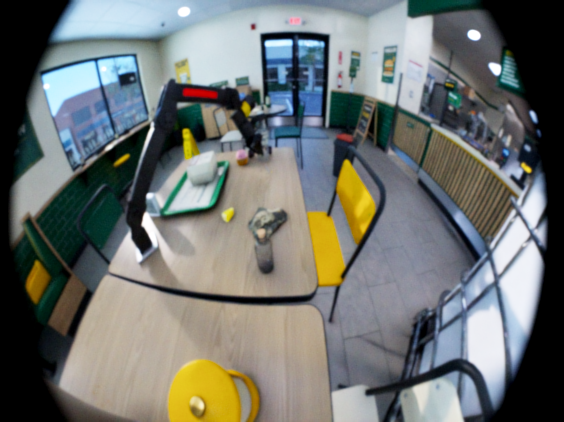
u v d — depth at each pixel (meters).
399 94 2.119
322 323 0.274
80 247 1.249
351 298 1.013
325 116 3.918
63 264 0.591
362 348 0.773
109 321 0.235
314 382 0.204
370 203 0.482
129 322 0.249
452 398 0.095
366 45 2.683
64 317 0.495
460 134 2.264
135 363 0.193
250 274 0.357
